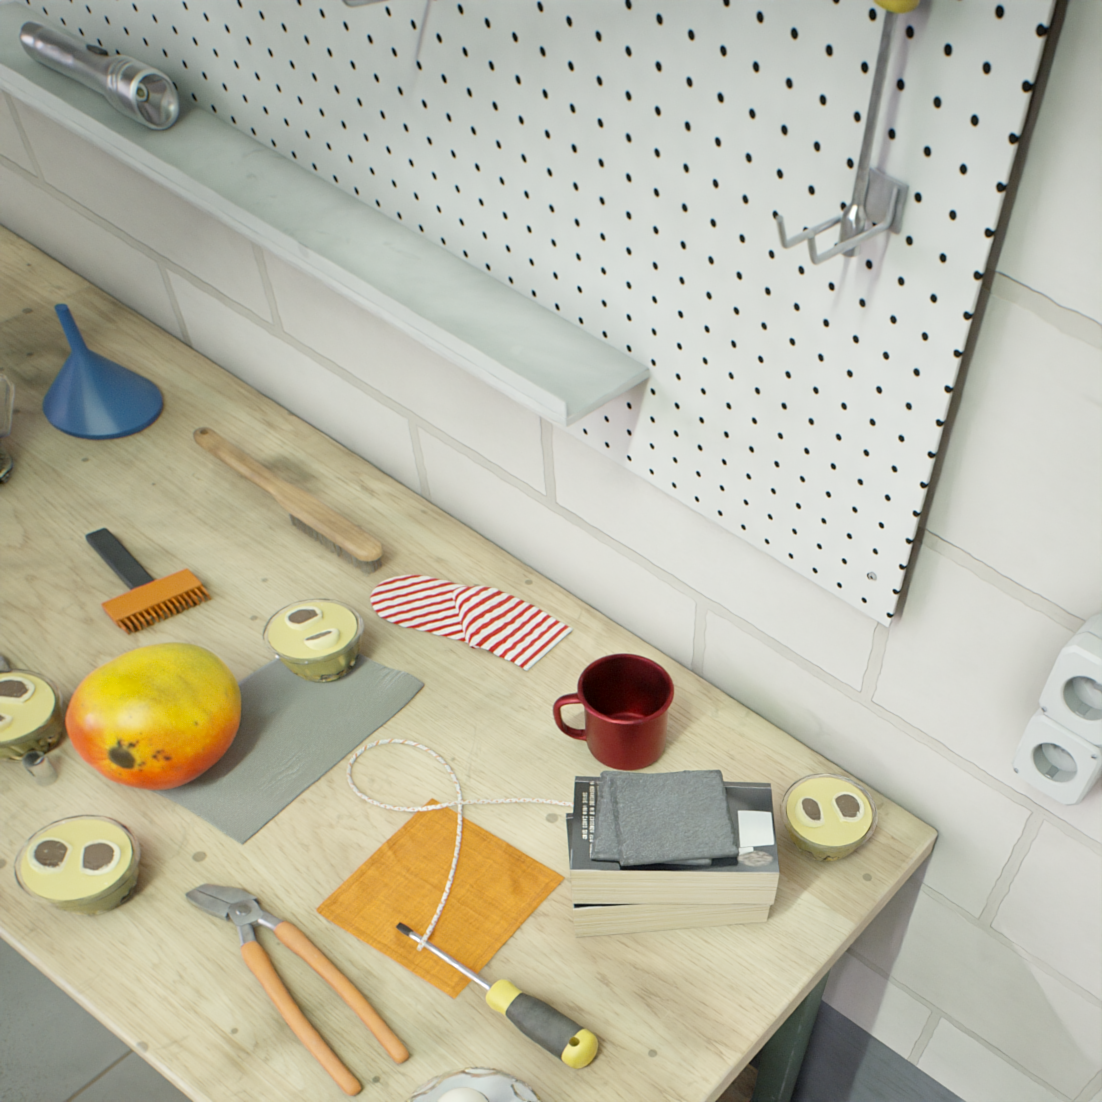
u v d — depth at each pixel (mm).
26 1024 1802
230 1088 883
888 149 673
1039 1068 1303
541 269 901
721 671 1155
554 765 1092
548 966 977
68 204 1298
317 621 1085
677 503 1026
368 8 830
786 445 872
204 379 1316
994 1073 1371
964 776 1042
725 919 1013
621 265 850
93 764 952
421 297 910
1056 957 1143
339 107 913
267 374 1289
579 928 982
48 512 1174
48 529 1161
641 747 1070
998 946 1190
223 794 1020
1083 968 1129
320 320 1161
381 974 952
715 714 1154
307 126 949
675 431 933
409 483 1265
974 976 1255
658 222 805
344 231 943
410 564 1205
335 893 984
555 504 1133
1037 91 626
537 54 771
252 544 1189
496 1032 938
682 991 982
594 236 847
